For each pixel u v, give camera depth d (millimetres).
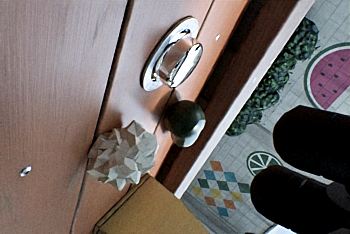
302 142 121
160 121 435
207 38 369
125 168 284
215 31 377
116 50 224
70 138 246
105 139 289
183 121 377
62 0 150
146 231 518
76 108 225
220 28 386
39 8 141
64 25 161
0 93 155
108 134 296
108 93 252
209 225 9094
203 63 424
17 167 211
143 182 571
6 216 242
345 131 113
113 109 278
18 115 177
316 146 117
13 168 207
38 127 201
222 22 377
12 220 255
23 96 170
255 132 6971
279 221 145
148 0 211
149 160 299
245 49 454
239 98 528
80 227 444
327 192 135
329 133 116
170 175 678
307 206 136
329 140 115
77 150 271
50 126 212
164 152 600
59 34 163
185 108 381
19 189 232
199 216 9176
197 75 438
